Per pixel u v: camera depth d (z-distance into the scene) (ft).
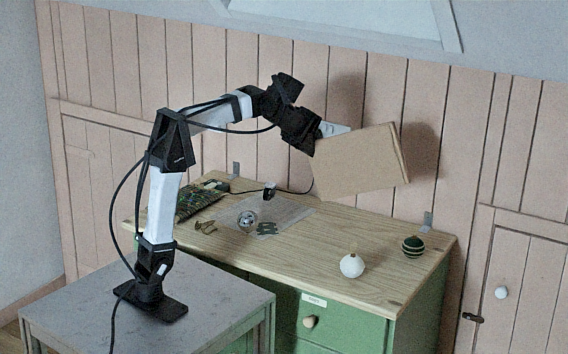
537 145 6.226
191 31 7.698
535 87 6.069
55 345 5.336
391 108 6.809
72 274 10.129
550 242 6.419
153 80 8.194
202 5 7.147
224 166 8.099
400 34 6.157
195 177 8.312
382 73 6.732
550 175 6.259
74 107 8.936
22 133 9.056
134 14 8.001
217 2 6.885
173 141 5.114
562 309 6.580
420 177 6.905
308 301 6.144
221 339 5.383
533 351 6.878
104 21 8.265
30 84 8.989
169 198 5.351
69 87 8.930
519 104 6.186
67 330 5.308
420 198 6.983
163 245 5.424
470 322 7.118
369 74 6.803
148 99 8.333
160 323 5.420
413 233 6.898
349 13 6.426
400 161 6.056
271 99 5.548
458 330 7.223
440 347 7.460
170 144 5.110
